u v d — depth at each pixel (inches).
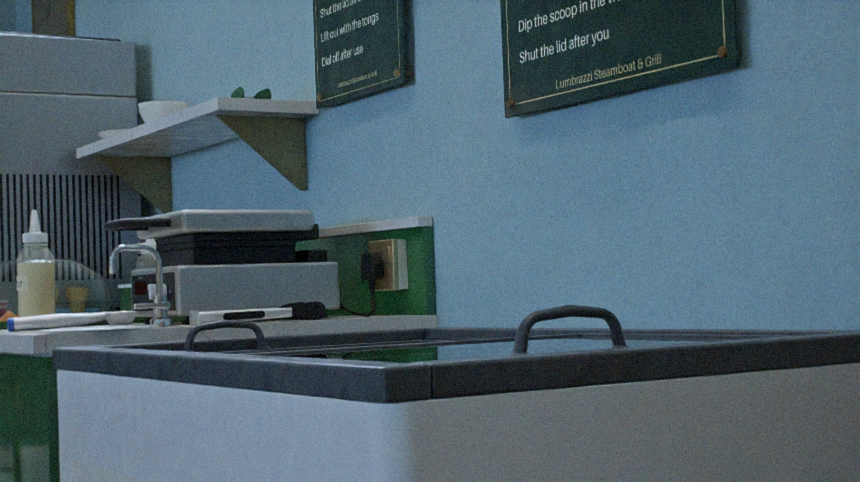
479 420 45.61
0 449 86.61
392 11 93.38
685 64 68.16
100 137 128.19
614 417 48.57
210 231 89.58
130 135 117.39
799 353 53.48
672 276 70.63
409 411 44.26
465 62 87.33
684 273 69.84
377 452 44.34
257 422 52.24
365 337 84.63
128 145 121.38
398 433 44.16
